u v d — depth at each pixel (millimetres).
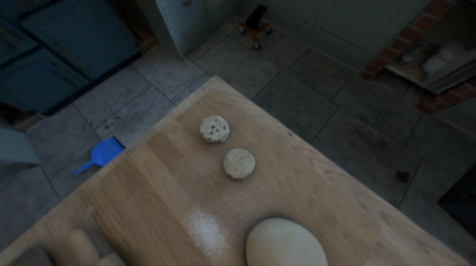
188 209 278
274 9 1443
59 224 292
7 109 1157
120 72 1436
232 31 1624
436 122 1195
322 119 1220
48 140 1189
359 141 1146
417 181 1035
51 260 271
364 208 294
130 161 313
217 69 1430
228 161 285
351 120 1212
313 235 260
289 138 350
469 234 916
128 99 1321
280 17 1458
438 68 1081
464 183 995
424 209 972
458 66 921
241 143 324
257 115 373
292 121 1217
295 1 1281
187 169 305
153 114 1261
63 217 296
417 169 1067
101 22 1080
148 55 1512
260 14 1345
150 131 362
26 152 1091
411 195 1003
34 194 1042
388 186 1026
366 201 299
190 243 259
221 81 414
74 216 297
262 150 317
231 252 253
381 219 287
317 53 1486
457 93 1017
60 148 1163
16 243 282
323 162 328
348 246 254
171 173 303
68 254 274
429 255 265
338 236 259
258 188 290
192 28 1336
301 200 281
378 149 1121
